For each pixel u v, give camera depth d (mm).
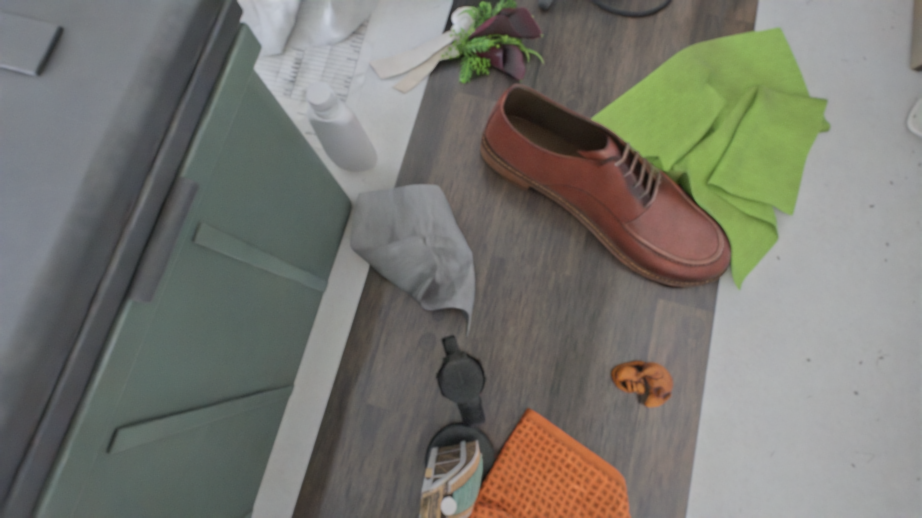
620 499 390
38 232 155
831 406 425
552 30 514
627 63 505
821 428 420
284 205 312
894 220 463
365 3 515
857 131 485
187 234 218
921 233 460
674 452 416
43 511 170
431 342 440
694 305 446
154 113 175
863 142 482
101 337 177
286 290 353
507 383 431
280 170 294
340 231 447
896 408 424
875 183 472
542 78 501
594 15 518
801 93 494
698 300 447
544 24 516
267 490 413
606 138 413
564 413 425
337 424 424
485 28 482
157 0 175
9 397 147
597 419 423
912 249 457
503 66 503
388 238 441
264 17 512
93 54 170
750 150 471
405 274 431
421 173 478
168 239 190
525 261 457
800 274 452
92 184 160
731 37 509
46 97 167
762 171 469
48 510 172
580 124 417
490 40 501
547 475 404
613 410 425
